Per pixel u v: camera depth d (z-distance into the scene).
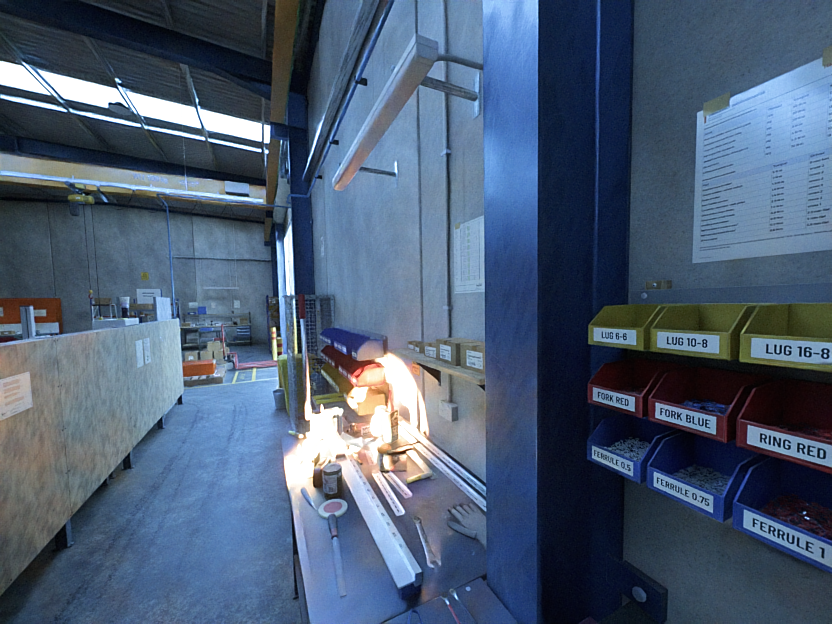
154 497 2.800
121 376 3.146
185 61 4.438
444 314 1.571
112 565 2.066
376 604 0.790
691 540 0.687
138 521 2.488
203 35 4.572
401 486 1.295
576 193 0.800
